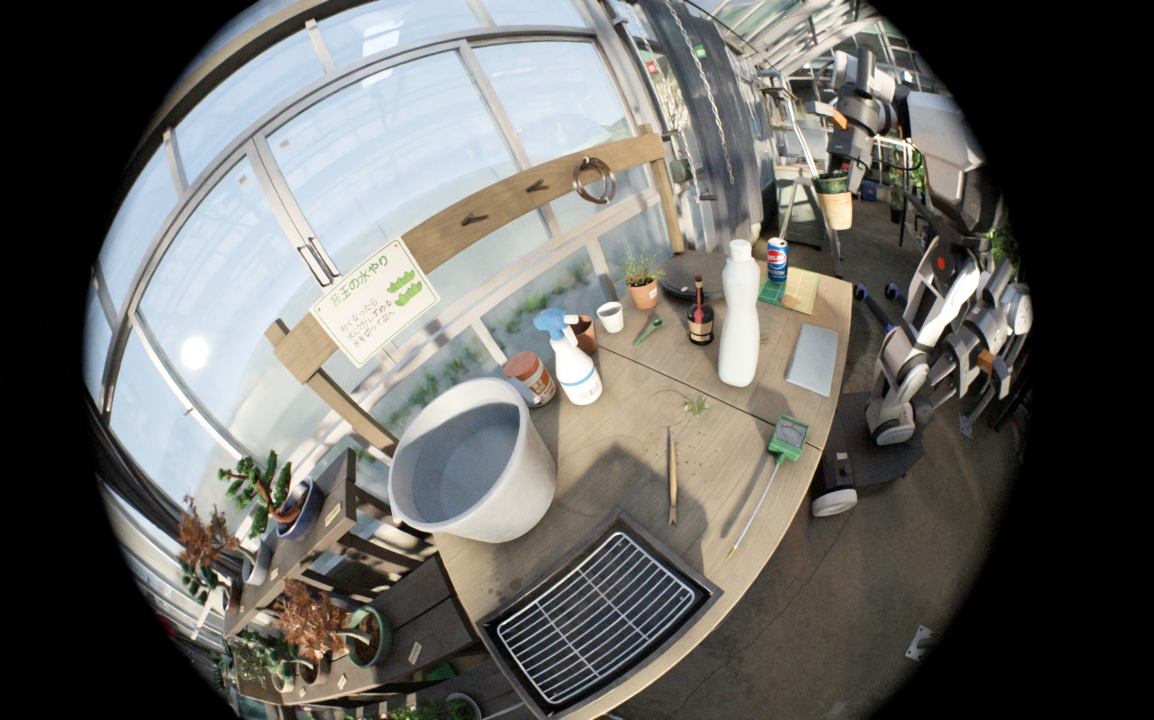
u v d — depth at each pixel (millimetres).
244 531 453
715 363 501
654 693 413
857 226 1654
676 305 689
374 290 390
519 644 236
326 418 654
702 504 327
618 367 610
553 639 247
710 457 374
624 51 620
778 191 1668
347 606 596
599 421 523
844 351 352
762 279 613
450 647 295
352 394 695
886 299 976
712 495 330
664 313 685
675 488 357
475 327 886
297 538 303
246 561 250
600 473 439
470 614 306
